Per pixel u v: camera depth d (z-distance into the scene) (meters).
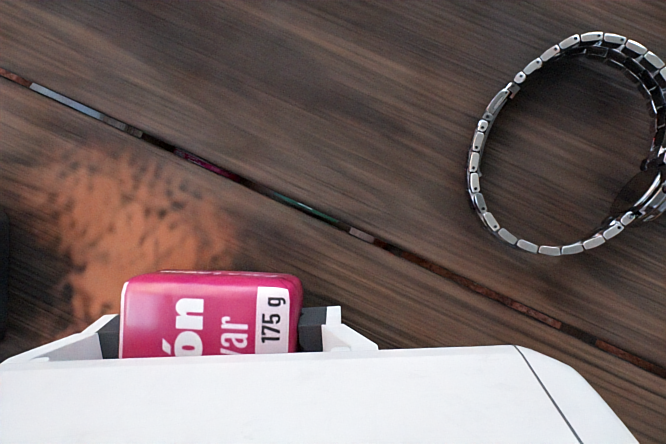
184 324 0.130
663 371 0.796
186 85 0.163
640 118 0.154
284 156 0.160
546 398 0.080
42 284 0.165
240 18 0.162
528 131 0.156
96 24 0.165
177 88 0.163
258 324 0.128
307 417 0.079
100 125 0.165
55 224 0.165
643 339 0.153
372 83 0.159
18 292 0.165
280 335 0.128
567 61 0.155
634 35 0.154
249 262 0.161
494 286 0.156
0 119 0.166
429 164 0.157
